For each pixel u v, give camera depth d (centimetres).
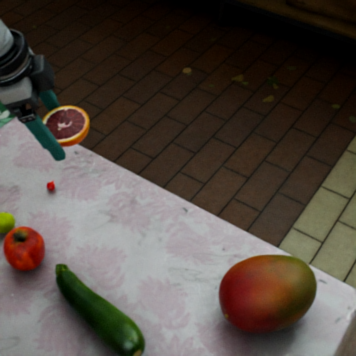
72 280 81.1
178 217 94.4
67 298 80.0
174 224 93.3
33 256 83.2
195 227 92.9
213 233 91.9
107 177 101.1
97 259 88.3
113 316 75.4
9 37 63.8
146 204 96.5
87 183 100.0
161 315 81.3
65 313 81.6
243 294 73.5
